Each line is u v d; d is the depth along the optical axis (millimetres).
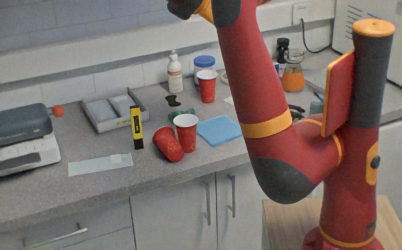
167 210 1693
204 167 1623
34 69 1848
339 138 1152
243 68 995
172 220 1722
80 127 1843
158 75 2113
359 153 1143
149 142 1740
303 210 1492
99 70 1998
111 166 1624
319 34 2358
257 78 997
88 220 1582
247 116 1028
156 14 1991
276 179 1057
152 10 1978
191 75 2178
